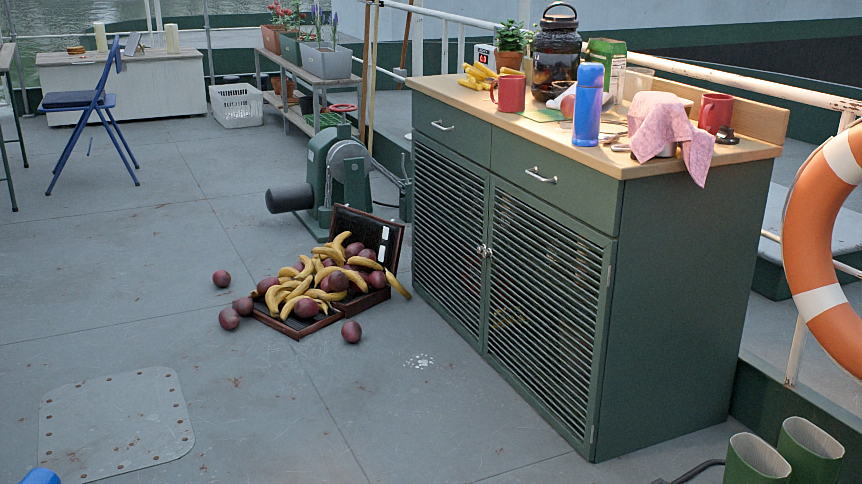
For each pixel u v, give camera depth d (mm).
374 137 4678
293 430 2169
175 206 3916
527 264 2384
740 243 1983
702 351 2070
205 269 3192
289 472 2001
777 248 2970
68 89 5326
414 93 2718
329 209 3543
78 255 3317
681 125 1714
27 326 2721
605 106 2223
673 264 1904
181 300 2923
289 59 5142
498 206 2285
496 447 2106
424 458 2059
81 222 3690
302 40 5020
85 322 2753
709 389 2141
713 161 1811
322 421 2210
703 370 2100
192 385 2378
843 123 1768
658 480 1934
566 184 1931
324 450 2087
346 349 2592
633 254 1833
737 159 1843
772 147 1883
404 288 2908
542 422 2216
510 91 2182
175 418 2212
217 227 3645
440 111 2543
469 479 1982
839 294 1765
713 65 5755
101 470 1996
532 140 2017
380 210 3801
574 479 1986
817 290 1778
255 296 2819
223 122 5486
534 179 2067
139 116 5587
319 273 2872
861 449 1865
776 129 1891
